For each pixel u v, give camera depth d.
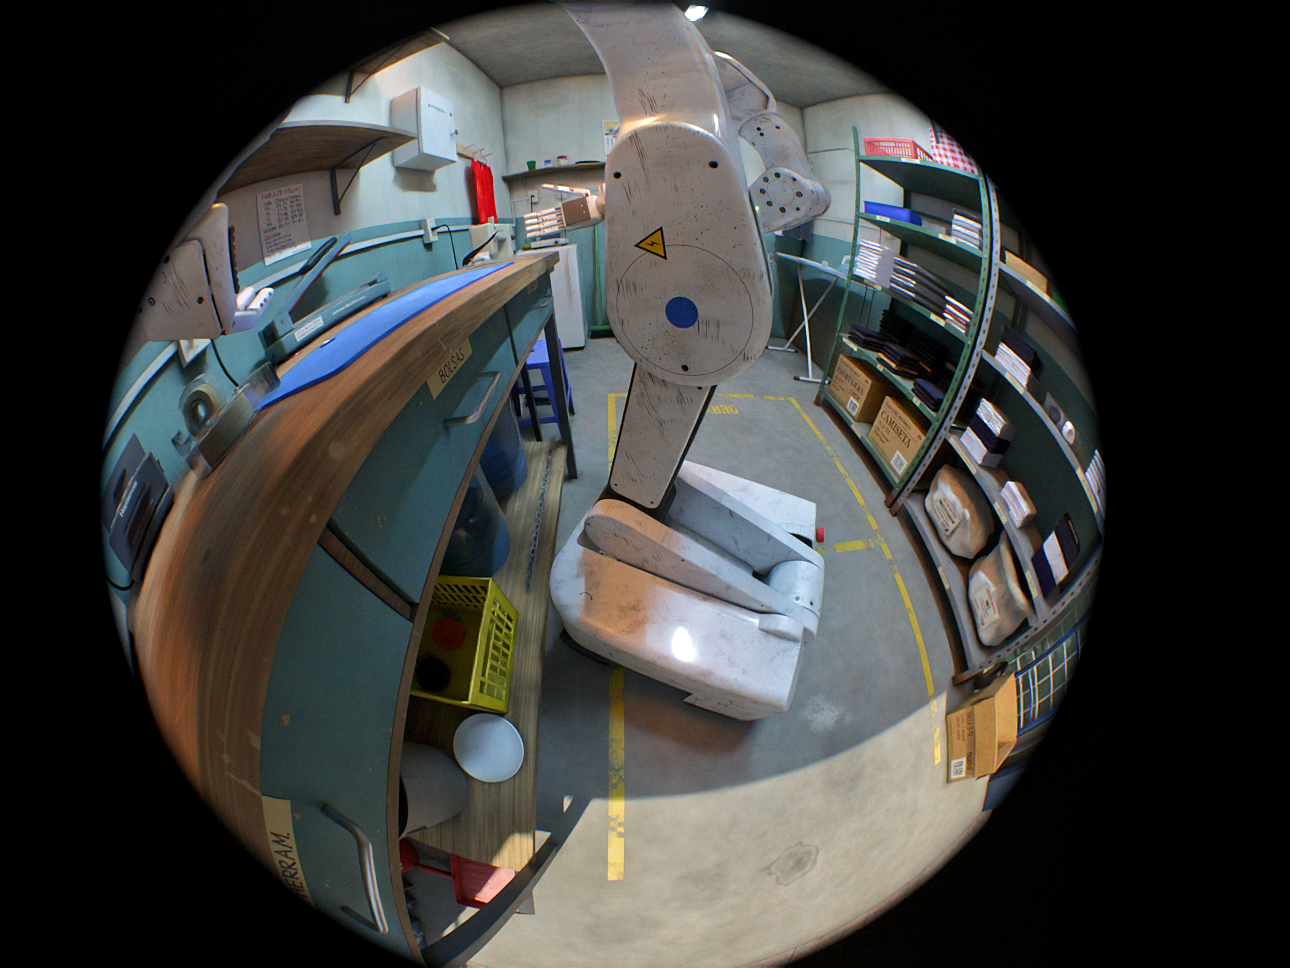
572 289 1.864
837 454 1.361
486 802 0.426
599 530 0.585
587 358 2.175
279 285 0.313
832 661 0.728
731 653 0.478
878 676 0.646
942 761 0.298
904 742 0.448
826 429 1.508
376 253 0.617
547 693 0.768
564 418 1.103
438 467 0.269
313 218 0.305
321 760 0.078
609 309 0.268
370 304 0.597
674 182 0.153
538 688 0.623
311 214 0.290
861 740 0.522
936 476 0.847
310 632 0.108
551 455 1.136
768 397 1.732
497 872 0.360
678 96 0.098
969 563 0.686
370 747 0.122
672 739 0.660
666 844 0.441
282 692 0.074
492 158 1.151
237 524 0.066
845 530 1.051
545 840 0.461
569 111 1.023
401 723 0.164
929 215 0.415
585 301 2.404
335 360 0.175
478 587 0.634
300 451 0.094
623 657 0.558
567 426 1.129
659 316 0.251
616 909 0.278
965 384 0.532
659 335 0.265
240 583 0.056
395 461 0.204
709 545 0.694
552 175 1.516
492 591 0.598
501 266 0.454
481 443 0.374
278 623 0.072
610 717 0.716
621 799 0.551
